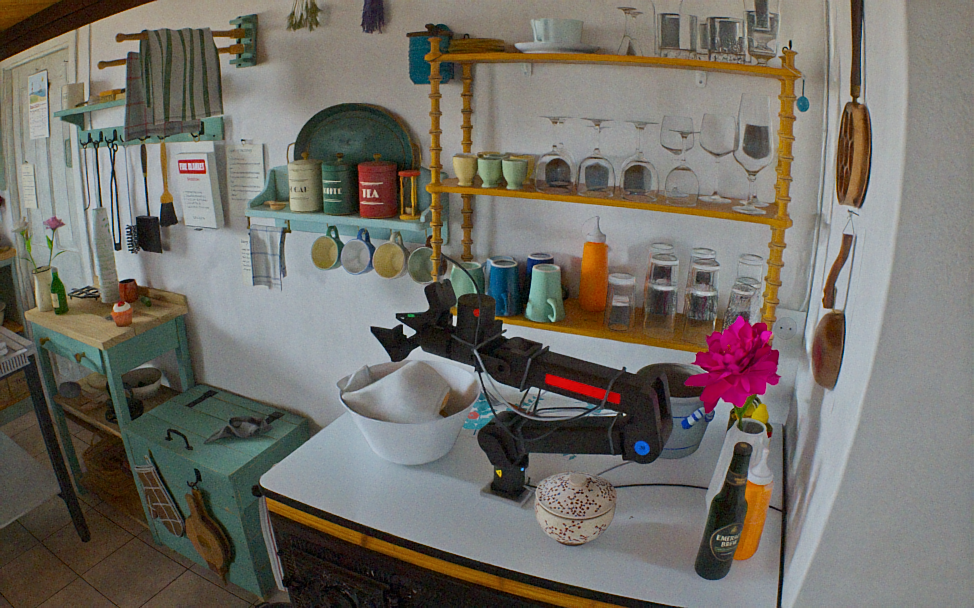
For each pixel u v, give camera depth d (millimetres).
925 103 500
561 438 995
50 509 2032
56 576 1684
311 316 1773
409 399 1149
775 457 1166
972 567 581
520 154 1387
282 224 1706
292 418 1868
